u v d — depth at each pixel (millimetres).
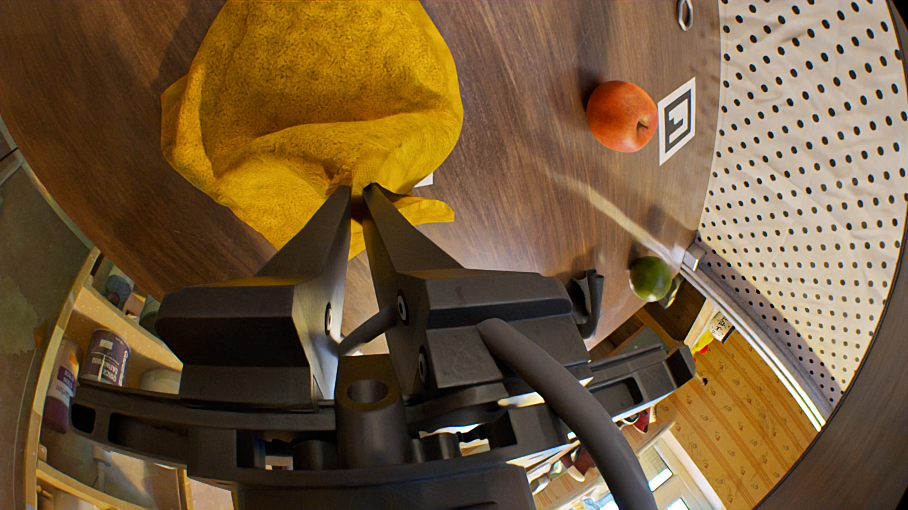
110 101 106
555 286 59
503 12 183
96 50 81
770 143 287
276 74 132
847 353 214
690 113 327
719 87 324
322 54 137
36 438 106
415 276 61
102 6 65
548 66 222
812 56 140
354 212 112
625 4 204
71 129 95
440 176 247
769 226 358
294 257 74
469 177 258
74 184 114
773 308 405
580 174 308
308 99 149
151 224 165
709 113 347
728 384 1162
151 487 404
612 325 605
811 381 311
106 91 101
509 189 283
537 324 60
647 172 357
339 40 137
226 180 146
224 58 122
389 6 147
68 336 336
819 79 149
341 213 94
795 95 202
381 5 144
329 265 79
